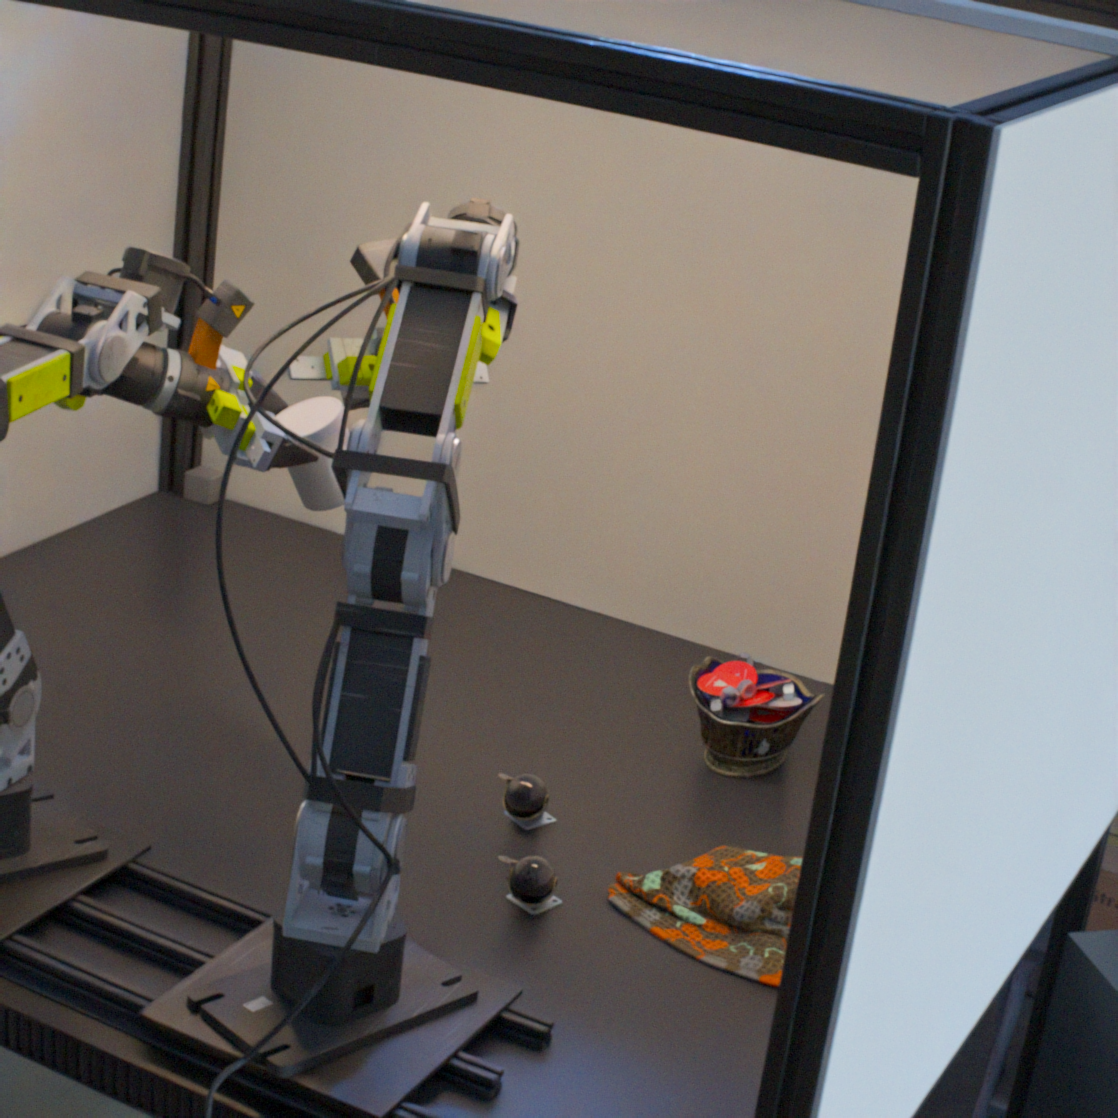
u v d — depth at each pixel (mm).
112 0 1522
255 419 2028
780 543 2582
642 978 1964
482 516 2756
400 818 1774
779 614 2608
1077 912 2489
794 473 2549
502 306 1905
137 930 1899
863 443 2500
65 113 2542
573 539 2706
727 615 2639
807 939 1477
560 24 2524
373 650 1785
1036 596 1683
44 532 2730
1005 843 1840
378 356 1771
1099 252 1575
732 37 2435
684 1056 1857
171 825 2117
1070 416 1626
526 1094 1781
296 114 2718
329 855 1747
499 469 2726
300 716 2365
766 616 2616
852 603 1394
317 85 2693
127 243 2721
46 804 2049
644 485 2642
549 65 1395
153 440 2889
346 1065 1743
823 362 2495
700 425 2587
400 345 1778
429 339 1780
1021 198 1341
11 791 1929
